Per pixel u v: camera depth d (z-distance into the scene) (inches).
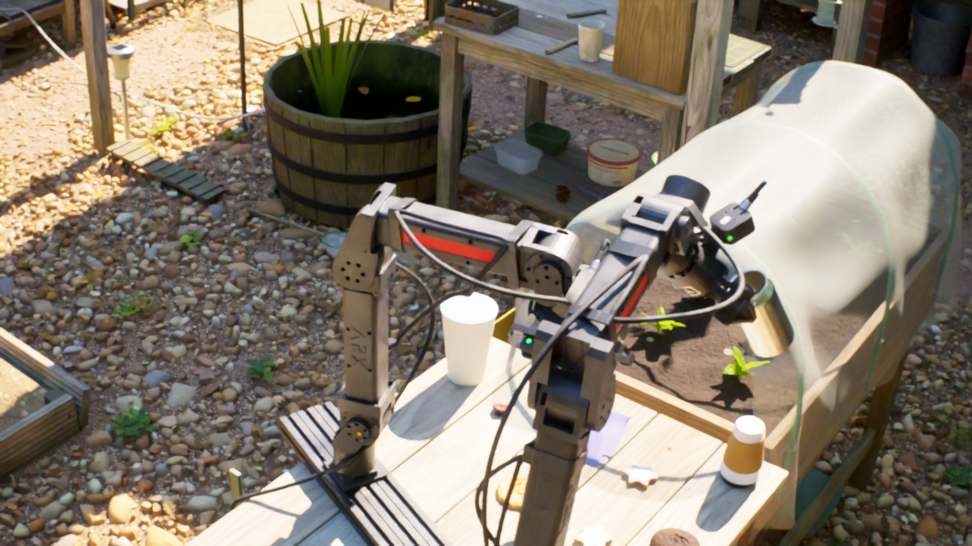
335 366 134.08
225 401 127.73
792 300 98.32
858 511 118.11
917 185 176.77
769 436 81.41
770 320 67.09
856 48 115.60
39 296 140.84
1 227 153.36
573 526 71.80
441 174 146.44
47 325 137.44
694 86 110.81
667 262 60.27
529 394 56.15
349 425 69.46
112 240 152.37
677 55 121.30
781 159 180.33
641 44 123.23
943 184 177.84
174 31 210.00
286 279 146.80
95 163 168.88
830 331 94.86
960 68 215.74
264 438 123.40
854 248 103.40
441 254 62.34
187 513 113.86
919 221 107.53
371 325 65.88
